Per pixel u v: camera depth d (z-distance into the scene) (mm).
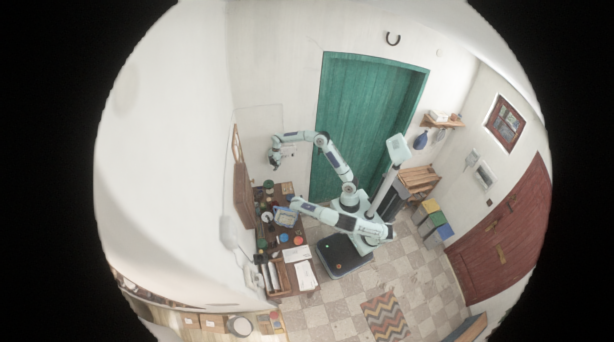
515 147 1139
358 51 1095
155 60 190
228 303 875
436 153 2357
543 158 692
